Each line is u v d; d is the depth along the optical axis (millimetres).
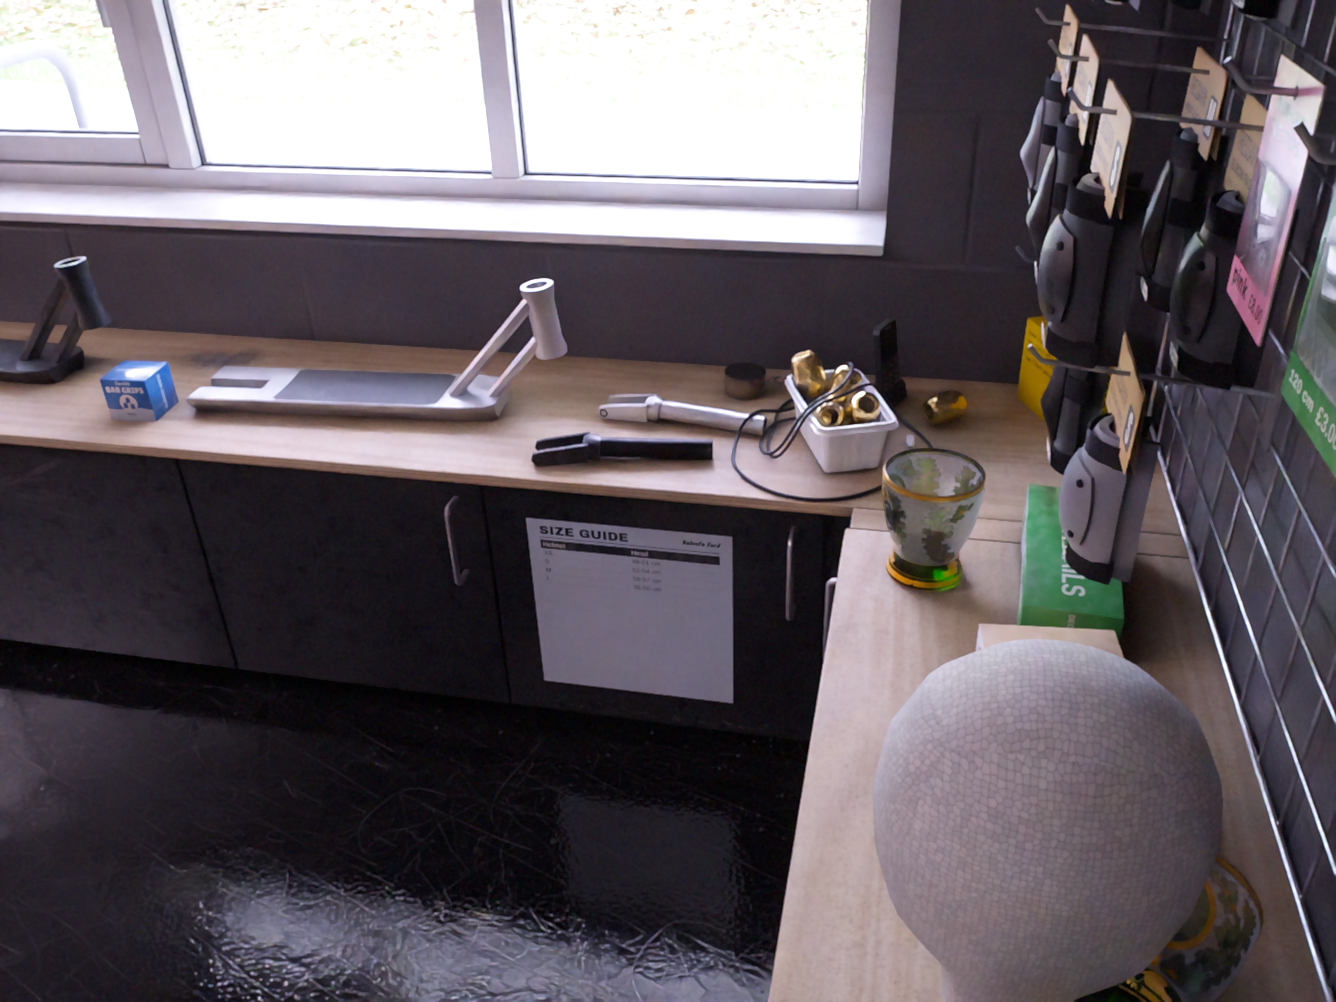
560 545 1629
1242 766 1048
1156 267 1147
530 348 1668
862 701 1142
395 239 1879
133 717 1908
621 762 1780
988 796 568
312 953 1492
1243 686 1132
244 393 1757
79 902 1576
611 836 1650
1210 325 920
